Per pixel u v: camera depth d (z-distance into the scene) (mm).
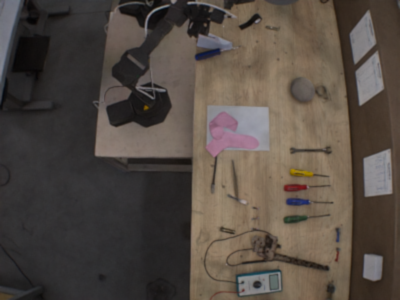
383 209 1058
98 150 1541
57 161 2214
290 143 1355
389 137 1034
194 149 1352
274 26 1441
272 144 1355
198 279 1270
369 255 1071
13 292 1858
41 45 2248
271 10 1455
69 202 2169
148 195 2178
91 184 2189
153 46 1125
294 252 1285
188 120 1563
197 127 1366
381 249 1044
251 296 1258
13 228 2137
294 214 1310
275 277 1233
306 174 1310
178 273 2098
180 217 2156
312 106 1381
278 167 1340
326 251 1284
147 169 2065
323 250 1285
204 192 1325
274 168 1339
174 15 1094
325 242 1290
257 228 1299
